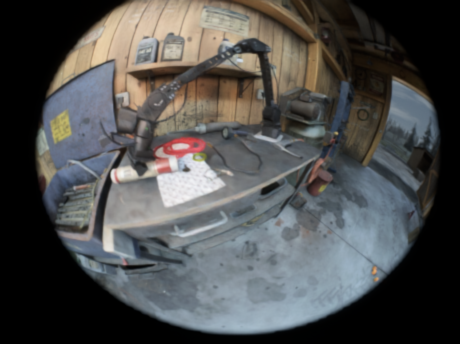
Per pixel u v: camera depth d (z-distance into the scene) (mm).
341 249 510
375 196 1039
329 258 471
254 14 342
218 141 570
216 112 750
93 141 286
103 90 228
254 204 624
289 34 567
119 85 313
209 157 432
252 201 378
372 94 1313
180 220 234
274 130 600
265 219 857
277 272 474
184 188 278
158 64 275
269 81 441
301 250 644
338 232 719
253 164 414
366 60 866
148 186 260
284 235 822
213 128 647
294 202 1198
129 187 236
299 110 747
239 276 458
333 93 1559
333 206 1078
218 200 262
